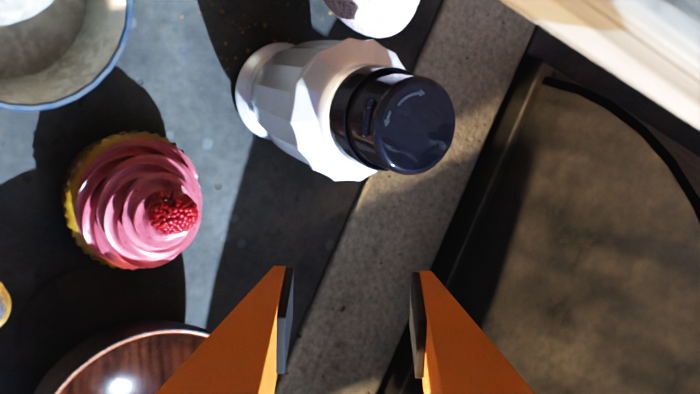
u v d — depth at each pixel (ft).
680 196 1.747
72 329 1.739
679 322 1.662
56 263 1.703
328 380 2.027
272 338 0.762
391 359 2.099
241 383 0.663
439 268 2.115
